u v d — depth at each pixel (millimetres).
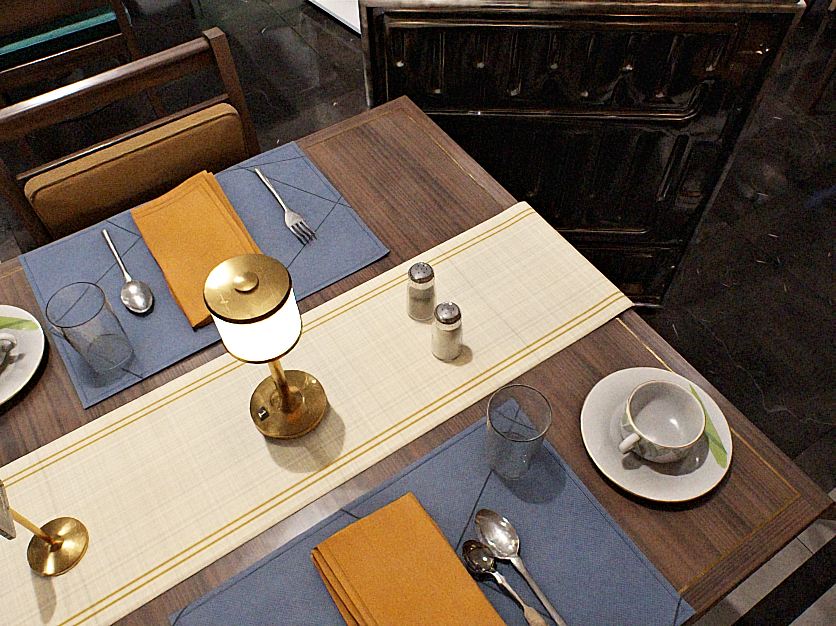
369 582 697
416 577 701
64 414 838
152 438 817
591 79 1263
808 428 1640
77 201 1074
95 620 698
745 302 1862
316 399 831
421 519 740
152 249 978
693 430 776
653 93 1279
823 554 1467
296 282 953
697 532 746
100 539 747
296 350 888
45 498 775
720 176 1425
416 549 718
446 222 1020
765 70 1250
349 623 685
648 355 880
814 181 2133
